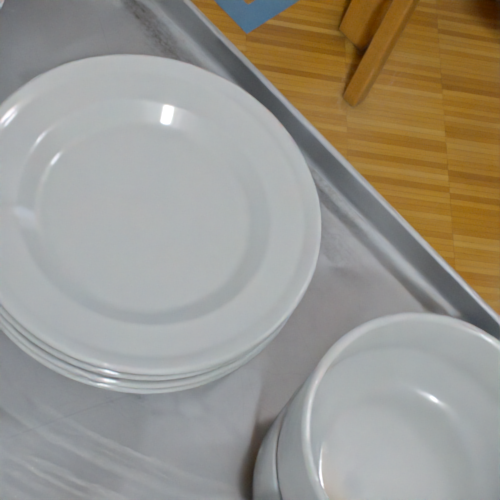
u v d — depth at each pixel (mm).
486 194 1659
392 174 1635
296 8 1738
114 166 492
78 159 489
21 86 486
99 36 559
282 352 502
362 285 528
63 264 464
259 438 480
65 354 442
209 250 484
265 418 485
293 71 1679
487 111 1734
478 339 423
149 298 466
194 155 504
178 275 475
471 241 1613
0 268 447
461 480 440
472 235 1618
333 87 1683
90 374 448
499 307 1572
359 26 1690
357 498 426
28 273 450
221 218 493
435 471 439
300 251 484
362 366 442
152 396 477
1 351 471
